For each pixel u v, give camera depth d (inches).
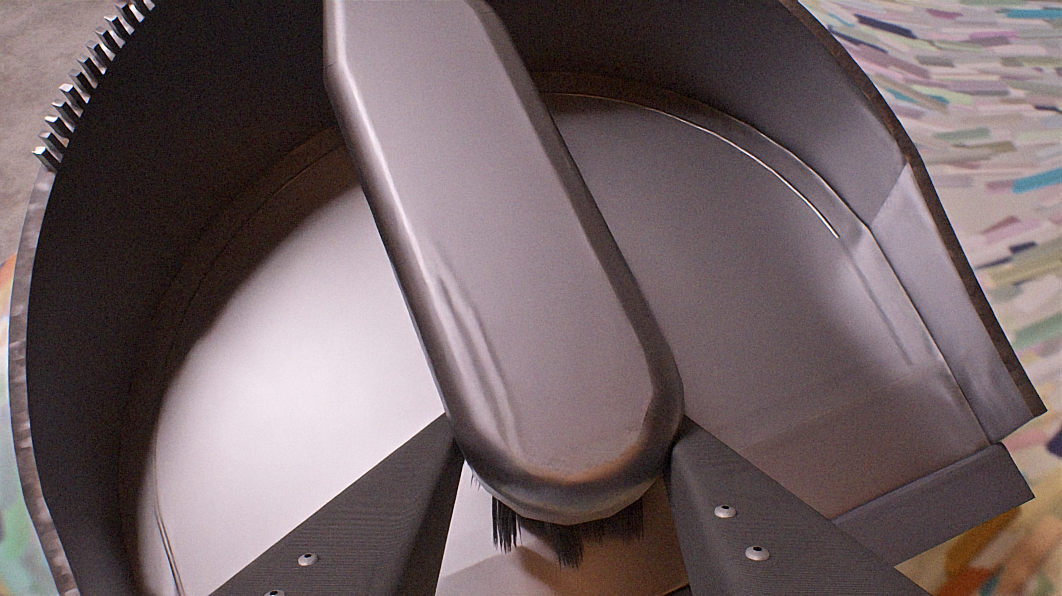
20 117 55.30
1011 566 9.51
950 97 14.33
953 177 13.19
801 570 3.79
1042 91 14.43
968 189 13.03
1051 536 9.71
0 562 9.57
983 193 12.98
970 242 12.39
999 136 13.75
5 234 49.16
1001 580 9.41
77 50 59.52
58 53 59.33
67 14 62.11
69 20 61.66
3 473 10.23
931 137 13.74
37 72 58.08
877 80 14.60
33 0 63.22
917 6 15.90
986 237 12.45
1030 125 13.91
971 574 9.46
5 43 60.08
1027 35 15.37
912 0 16.01
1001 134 13.78
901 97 14.33
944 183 13.11
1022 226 12.58
